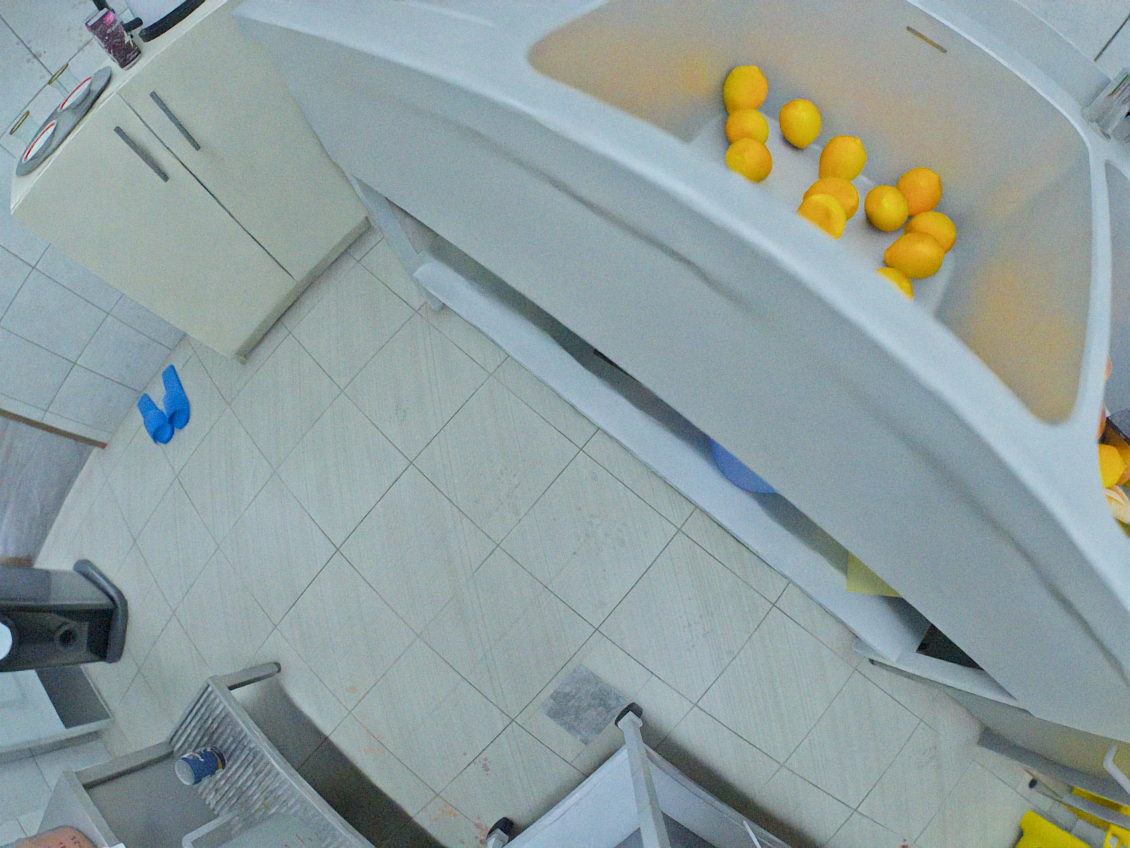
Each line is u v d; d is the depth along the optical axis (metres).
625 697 0.937
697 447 0.894
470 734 0.916
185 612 0.990
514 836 0.834
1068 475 0.174
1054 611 0.222
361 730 0.914
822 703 0.906
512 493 1.078
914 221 0.506
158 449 1.132
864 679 0.915
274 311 1.210
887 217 0.496
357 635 0.985
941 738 0.841
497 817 0.850
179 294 0.853
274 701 0.928
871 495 0.331
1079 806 0.522
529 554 1.037
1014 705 0.432
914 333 0.199
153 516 1.071
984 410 0.185
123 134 0.494
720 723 0.910
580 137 0.238
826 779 0.843
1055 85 0.295
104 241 0.606
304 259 1.141
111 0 0.434
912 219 0.515
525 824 0.845
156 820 0.477
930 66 0.373
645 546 1.035
